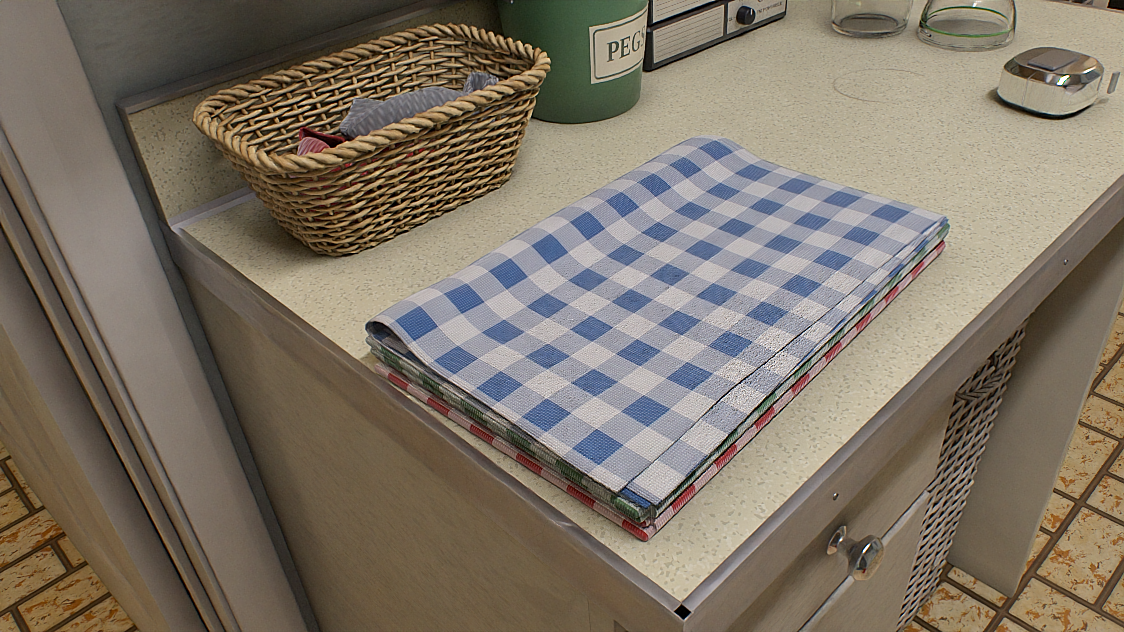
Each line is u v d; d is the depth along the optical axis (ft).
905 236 1.871
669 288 1.786
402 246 2.163
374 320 1.689
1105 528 4.998
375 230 2.134
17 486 5.841
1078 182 2.196
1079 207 2.102
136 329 2.389
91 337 2.356
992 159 2.320
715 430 1.452
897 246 1.842
